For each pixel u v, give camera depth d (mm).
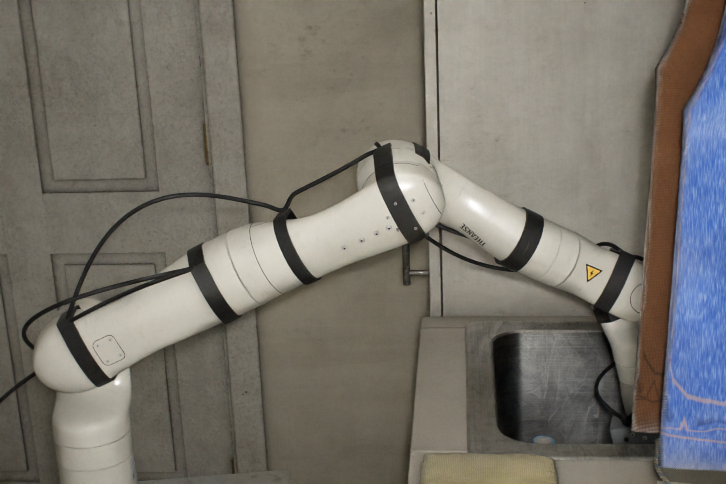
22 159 2407
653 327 851
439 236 1732
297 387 2507
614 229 1702
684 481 1250
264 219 2390
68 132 2381
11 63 2343
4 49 2335
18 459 2643
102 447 1298
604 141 1662
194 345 2509
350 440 2537
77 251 2462
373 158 1205
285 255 1197
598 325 1696
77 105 2361
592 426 1717
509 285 1744
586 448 1327
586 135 1661
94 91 2348
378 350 2462
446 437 1373
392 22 2238
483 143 1678
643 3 1595
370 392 2495
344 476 2567
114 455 1310
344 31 2251
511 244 1253
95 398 1322
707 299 779
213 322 1243
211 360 2517
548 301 1747
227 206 2372
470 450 1332
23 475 2662
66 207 2432
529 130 1666
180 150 2371
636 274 1276
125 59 2322
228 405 2549
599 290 1277
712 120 740
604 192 1686
